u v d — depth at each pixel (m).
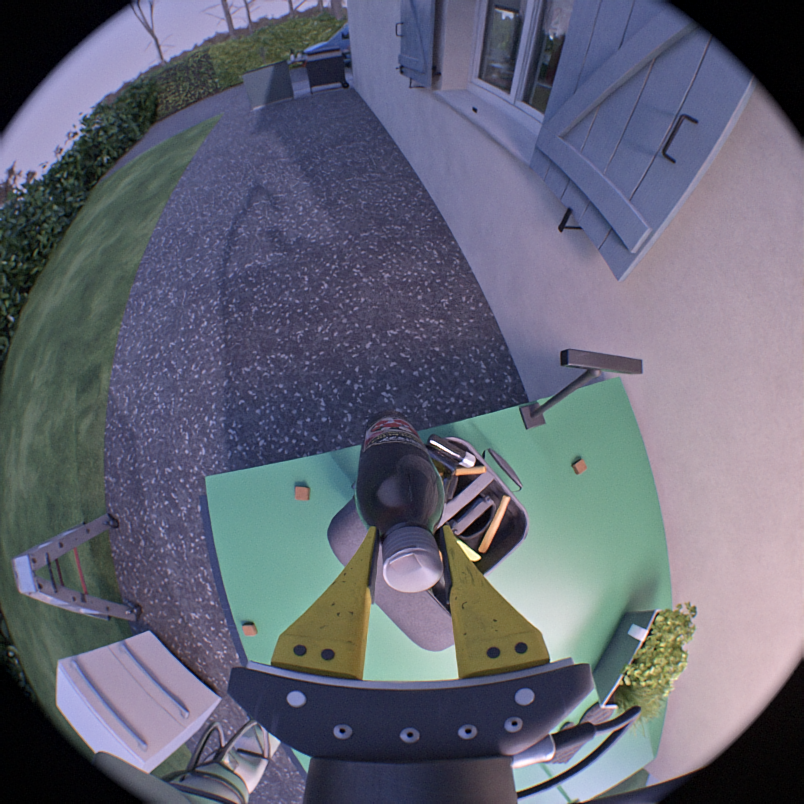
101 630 0.963
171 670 0.838
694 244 0.412
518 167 0.979
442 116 1.375
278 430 1.515
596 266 0.804
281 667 0.068
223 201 2.266
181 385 1.603
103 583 1.114
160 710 0.528
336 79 3.440
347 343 1.680
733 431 0.412
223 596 0.589
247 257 1.945
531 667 0.066
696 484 0.543
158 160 3.137
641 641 0.400
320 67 3.089
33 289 2.286
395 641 0.565
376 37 1.628
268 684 0.055
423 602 0.345
